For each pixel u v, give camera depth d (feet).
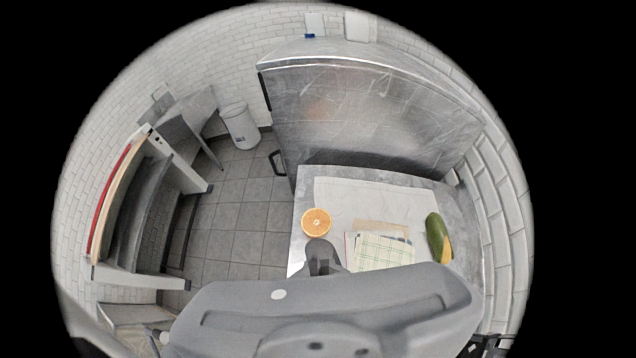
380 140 1.103
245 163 5.300
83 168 1.003
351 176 1.332
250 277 4.169
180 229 4.987
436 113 0.602
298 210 1.310
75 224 1.114
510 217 0.377
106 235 1.844
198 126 3.503
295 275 0.428
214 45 1.628
